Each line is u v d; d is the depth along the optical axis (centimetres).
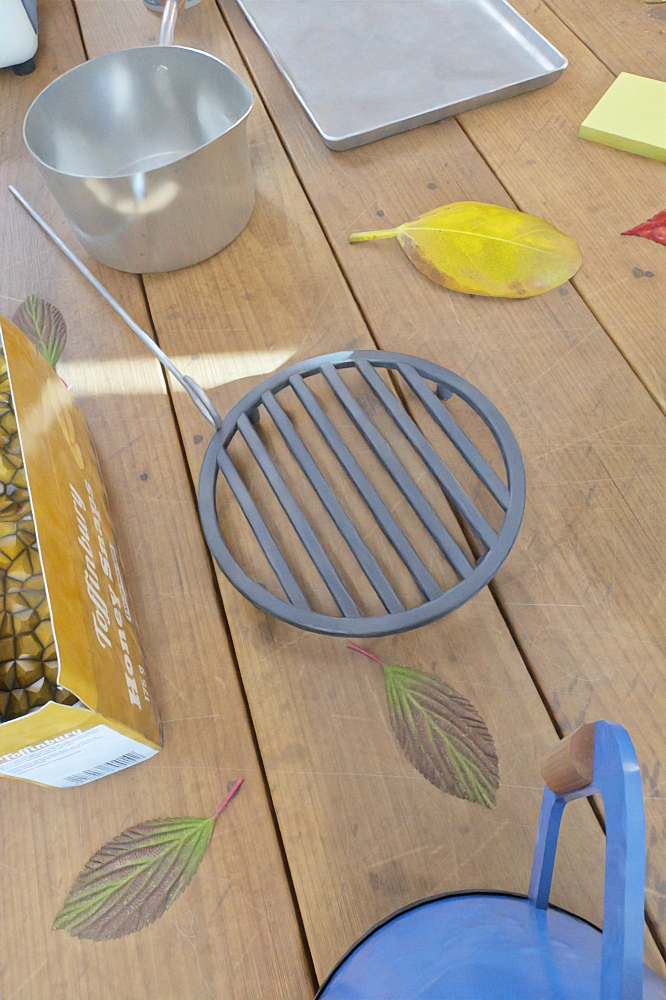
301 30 62.9
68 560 28.6
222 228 47.6
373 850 30.1
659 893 28.4
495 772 31.1
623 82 53.6
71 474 33.8
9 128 60.2
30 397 32.2
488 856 29.6
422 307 45.5
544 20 60.7
